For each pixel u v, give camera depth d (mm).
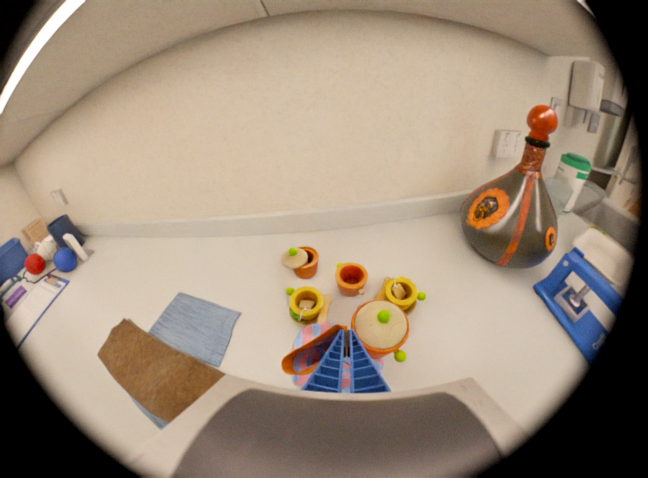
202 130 362
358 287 271
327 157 397
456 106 335
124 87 297
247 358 210
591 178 417
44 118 237
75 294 260
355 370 81
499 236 236
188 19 198
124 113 326
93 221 492
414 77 314
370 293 295
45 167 368
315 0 220
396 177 420
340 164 404
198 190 430
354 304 281
